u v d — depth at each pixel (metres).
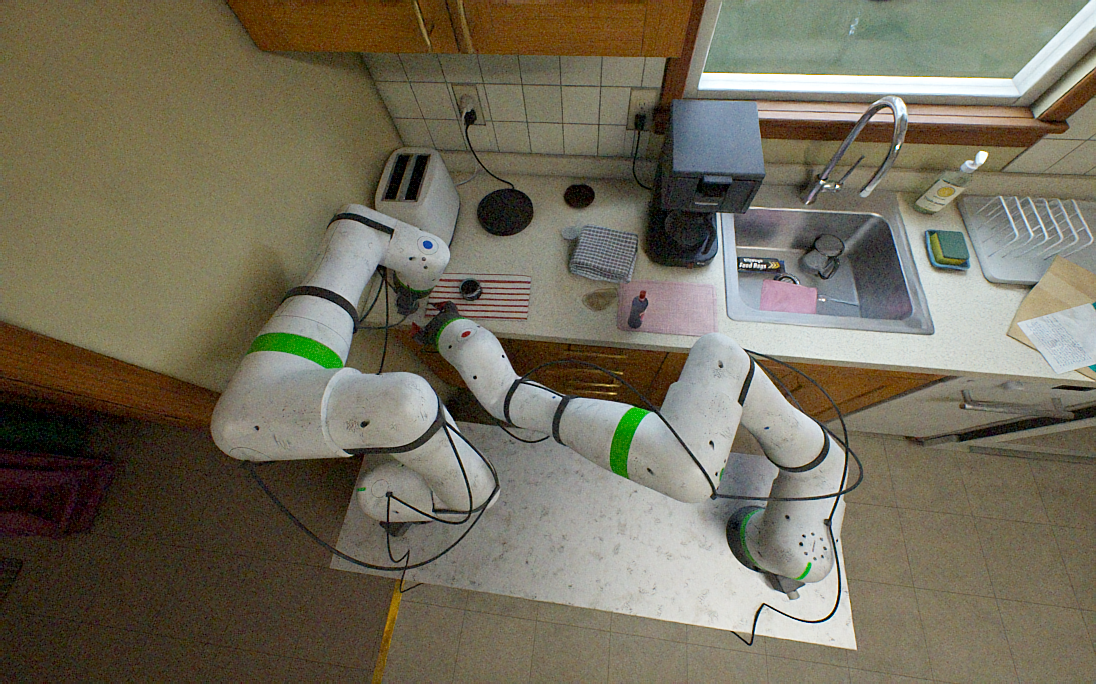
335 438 0.485
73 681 1.551
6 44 0.426
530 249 1.168
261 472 1.846
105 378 0.527
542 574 0.953
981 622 1.481
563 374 1.464
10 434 1.691
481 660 1.512
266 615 1.609
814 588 0.913
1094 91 0.886
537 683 1.475
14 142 0.438
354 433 0.481
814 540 0.731
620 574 0.944
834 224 1.206
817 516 0.748
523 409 0.760
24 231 0.451
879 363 0.973
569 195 1.219
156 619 1.623
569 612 1.560
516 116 1.117
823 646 1.476
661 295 1.078
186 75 0.607
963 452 1.726
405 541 0.998
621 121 1.094
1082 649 1.435
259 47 0.716
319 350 0.559
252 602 1.630
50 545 1.761
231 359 0.723
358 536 1.008
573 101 1.057
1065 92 0.907
